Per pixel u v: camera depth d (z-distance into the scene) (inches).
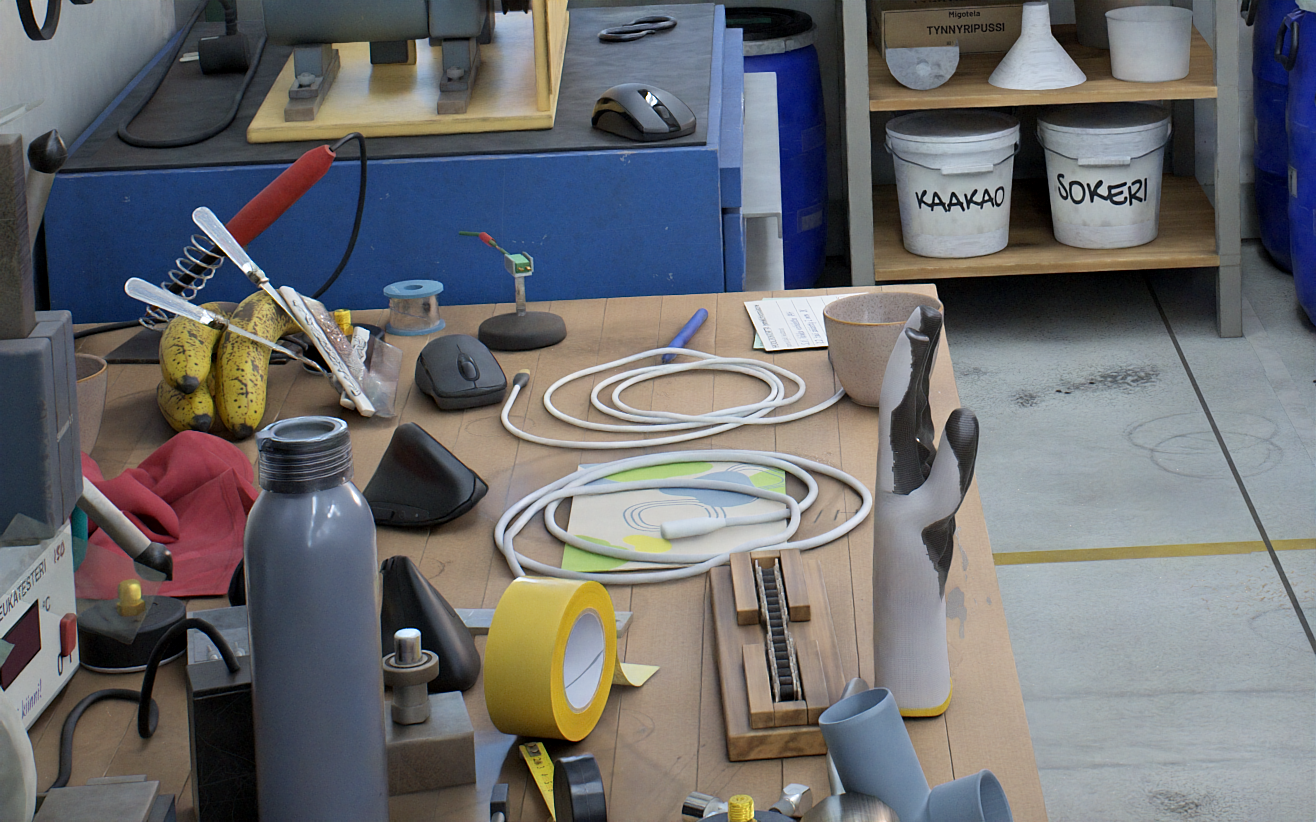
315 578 65.91
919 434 73.22
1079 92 223.15
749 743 71.85
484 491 87.48
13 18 108.61
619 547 85.28
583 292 111.19
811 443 93.67
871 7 243.17
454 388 97.34
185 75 124.69
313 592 65.95
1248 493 194.86
